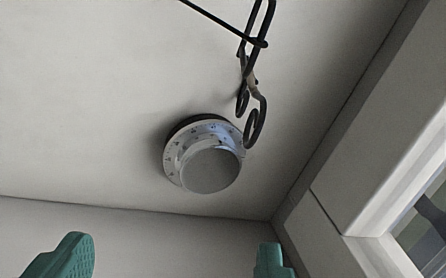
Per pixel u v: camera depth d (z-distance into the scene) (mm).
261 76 353
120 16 284
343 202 356
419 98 302
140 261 359
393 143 317
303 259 389
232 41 323
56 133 326
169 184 398
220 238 430
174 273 364
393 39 363
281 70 355
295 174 446
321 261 366
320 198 384
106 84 313
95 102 320
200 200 426
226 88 349
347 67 375
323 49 354
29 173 341
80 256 184
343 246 346
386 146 323
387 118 327
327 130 420
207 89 344
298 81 368
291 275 160
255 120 270
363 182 339
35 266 160
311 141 421
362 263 331
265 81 357
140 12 287
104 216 386
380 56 375
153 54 310
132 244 372
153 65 316
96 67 302
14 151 324
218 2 300
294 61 353
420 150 308
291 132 405
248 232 458
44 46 280
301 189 447
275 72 354
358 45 363
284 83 365
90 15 277
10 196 351
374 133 337
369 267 331
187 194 414
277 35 332
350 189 351
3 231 322
